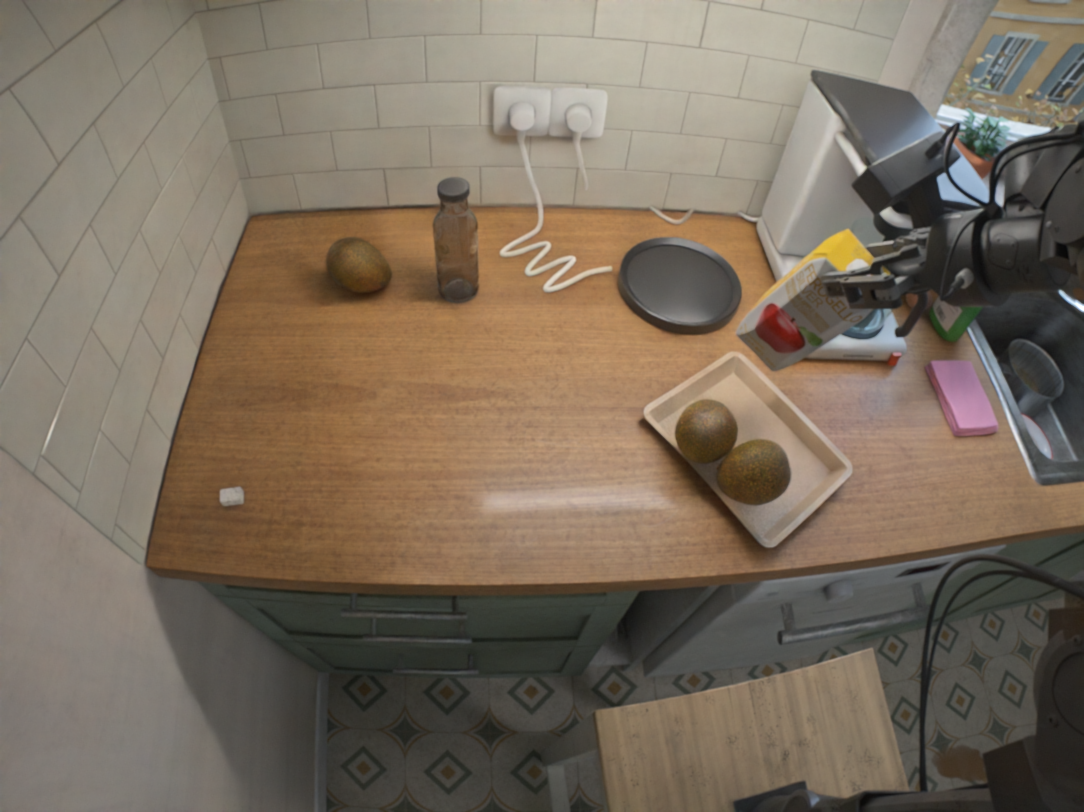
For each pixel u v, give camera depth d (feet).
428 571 2.119
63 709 1.441
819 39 2.424
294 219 3.138
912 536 2.268
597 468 2.393
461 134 2.878
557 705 4.508
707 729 1.762
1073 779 0.618
